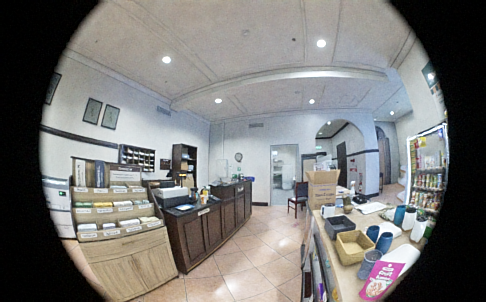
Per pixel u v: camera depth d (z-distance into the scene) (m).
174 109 3.454
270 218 2.980
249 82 2.489
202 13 0.984
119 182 0.824
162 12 0.764
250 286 0.809
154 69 1.898
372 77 1.502
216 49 1.733
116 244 0.388
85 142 1.038
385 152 3.640
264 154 4.428
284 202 4.450
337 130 5.751
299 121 4.149
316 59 1.780
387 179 3.402
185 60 1.884
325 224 0.618
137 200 0.896
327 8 0.691
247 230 2.341
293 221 2.622
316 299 0.298
